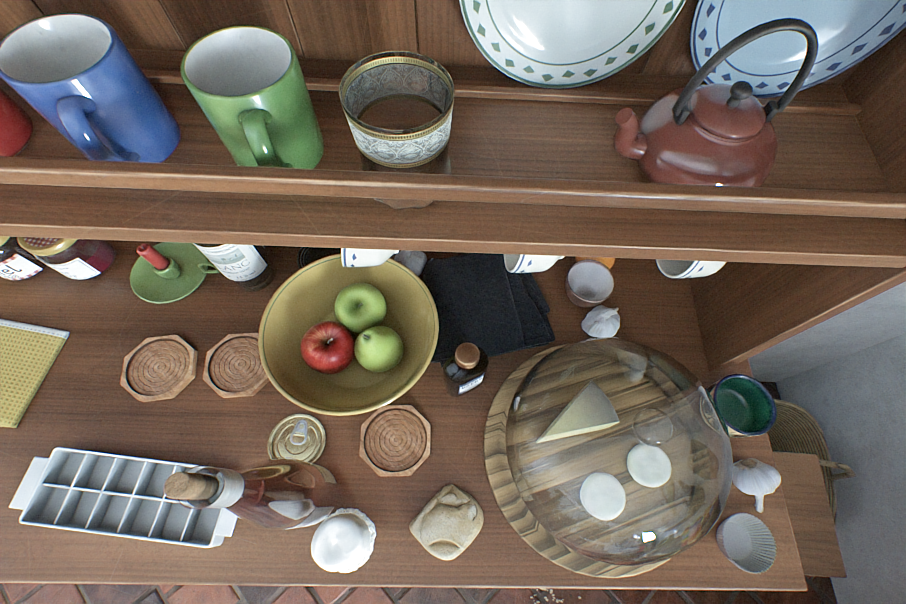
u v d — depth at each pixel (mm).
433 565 591
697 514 613
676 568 602
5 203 376
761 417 651
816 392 1480
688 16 423
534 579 589
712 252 391
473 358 567
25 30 332
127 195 385
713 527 625
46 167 308
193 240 386
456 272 736
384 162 335
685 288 783
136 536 563
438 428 665
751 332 618
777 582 600
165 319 718
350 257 492
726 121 344
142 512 599
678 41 445
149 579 571
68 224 370
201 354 696
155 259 694
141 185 319
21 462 621
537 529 597
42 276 740
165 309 725
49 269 746
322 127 427
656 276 791
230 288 745
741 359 655
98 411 654
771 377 1612
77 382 670
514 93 447
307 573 581
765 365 1479
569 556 585
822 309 500
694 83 327
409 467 632
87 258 710
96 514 581
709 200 326
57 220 372
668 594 1365
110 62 324
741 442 676
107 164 312
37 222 370
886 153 431
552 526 595
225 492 343
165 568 576
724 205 330
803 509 904
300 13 425
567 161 423
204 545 562
